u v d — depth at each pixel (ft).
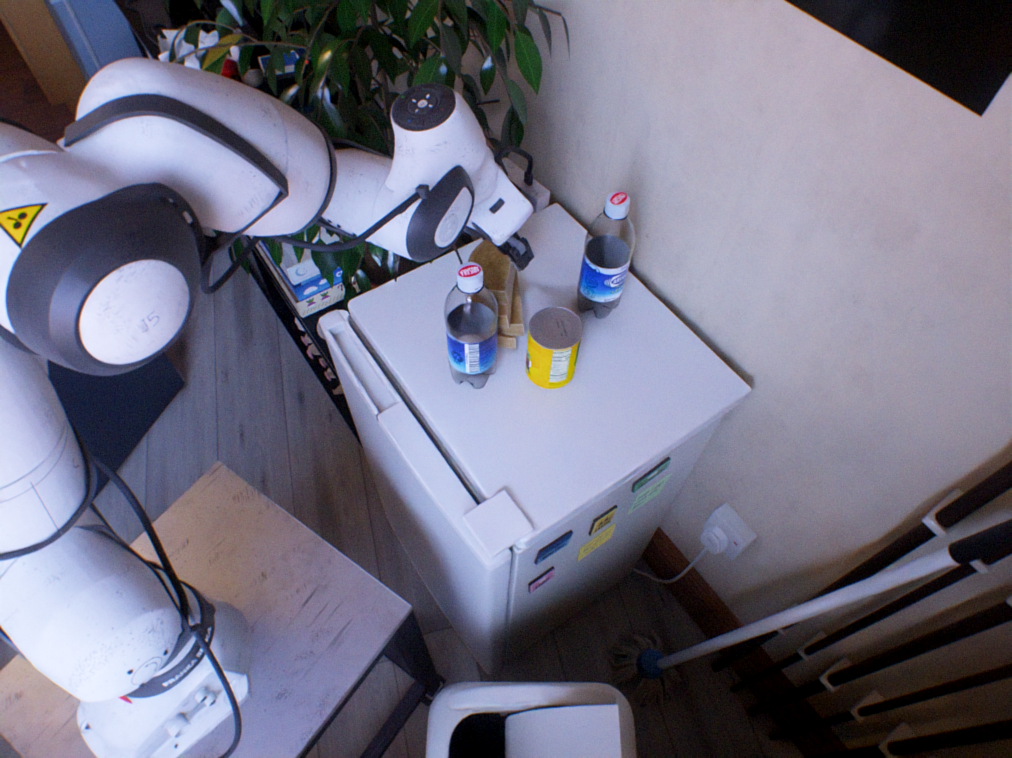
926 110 2.040
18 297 1.124
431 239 2.321
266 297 6.584
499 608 3.461
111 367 1.259
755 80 2.513
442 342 3.363
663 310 3.519
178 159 1.351
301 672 2.781
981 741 2.911
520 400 3.188
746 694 5.044
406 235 2.287
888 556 2.855
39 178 1.195
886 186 2.276
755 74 2.500
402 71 3.688
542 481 2.960
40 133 8.453
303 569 3.020
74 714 2.661
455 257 3.684
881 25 2.017
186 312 1.348
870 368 2.715
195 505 3.172
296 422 6.231
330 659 2.813
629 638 5.250
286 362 6.598
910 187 2.205
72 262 1.114
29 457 1.392
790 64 2.357
